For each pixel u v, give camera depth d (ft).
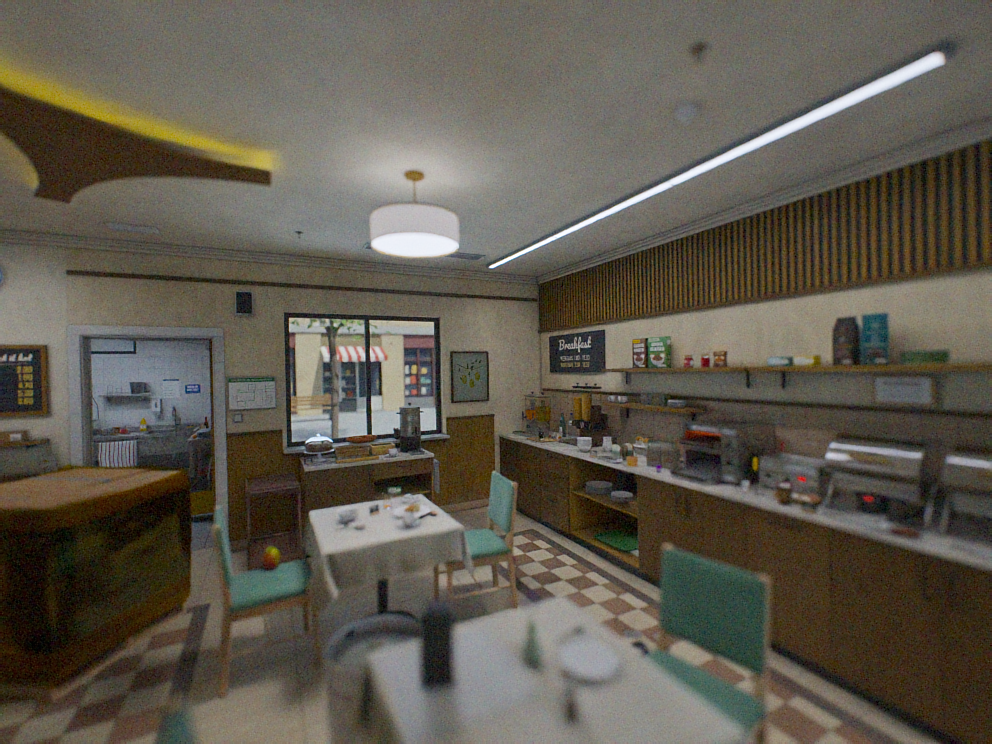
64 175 8.017
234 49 5.413
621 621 9.948
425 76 5.984
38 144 6.932
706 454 11.412
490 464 18.490
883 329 8.354
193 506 17.182
